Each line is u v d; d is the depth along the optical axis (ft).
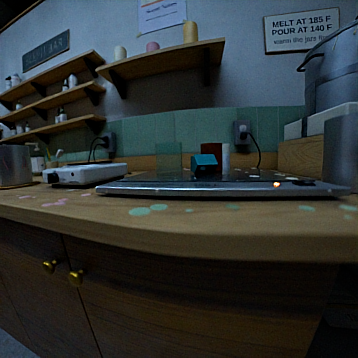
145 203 0.730
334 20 1.484
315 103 1.197
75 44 2.588
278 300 0.494
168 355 0.727
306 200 0.601
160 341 0.716
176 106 2.319
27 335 1.383
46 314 1.064
